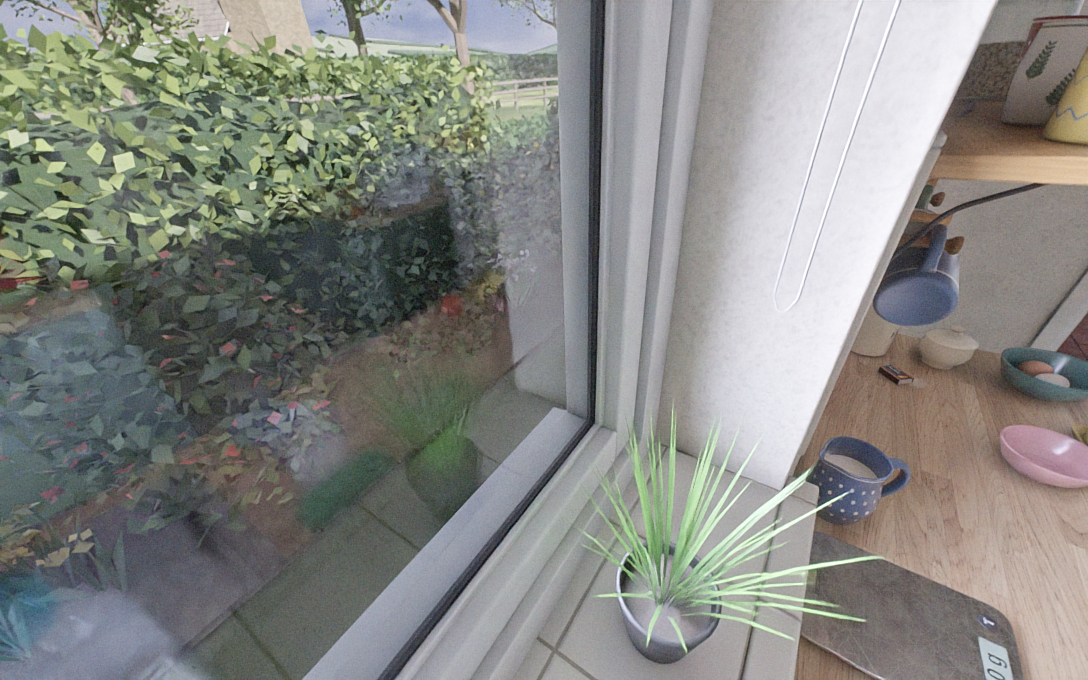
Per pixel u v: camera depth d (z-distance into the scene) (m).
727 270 0.427
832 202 0.350
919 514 0.673
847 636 0.522
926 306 0.534
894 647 0.511
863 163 0.327
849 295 0.377
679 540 0.358
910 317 0.553
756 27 0.323
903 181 0.320
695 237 0.428
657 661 0.372
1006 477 0.726
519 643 0.362
